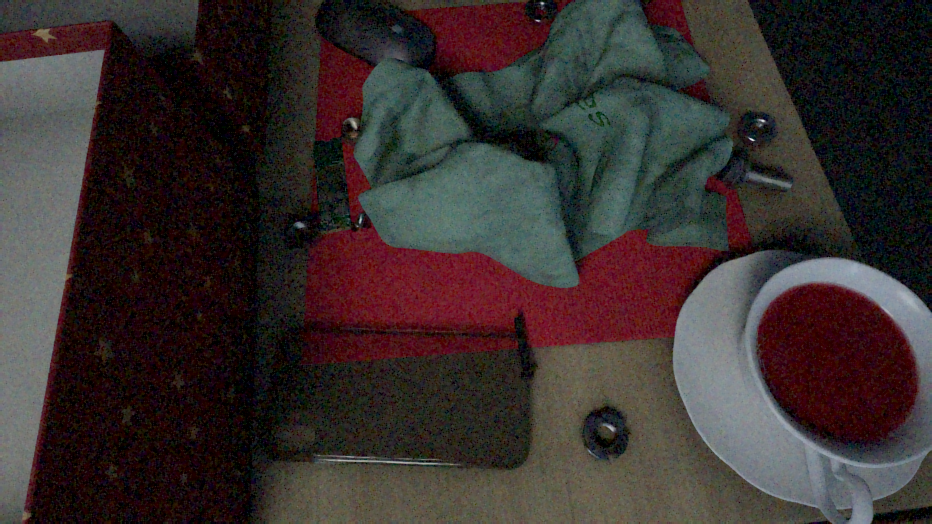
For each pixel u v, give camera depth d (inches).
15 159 10.69
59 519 6.74
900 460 9.76
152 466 8.80
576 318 13.34
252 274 13.82
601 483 11.95
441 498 11.91
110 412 7.91
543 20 16.95
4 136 10.92
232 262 12.74
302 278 14.08
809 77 60.33
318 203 14.78
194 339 10.55
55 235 10.00
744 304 12.97
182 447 9.71
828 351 11.03
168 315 9.76
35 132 10.94
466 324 13.36
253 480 12.17
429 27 17.28
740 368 11.70
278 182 15.26
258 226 14.69
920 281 50.61
